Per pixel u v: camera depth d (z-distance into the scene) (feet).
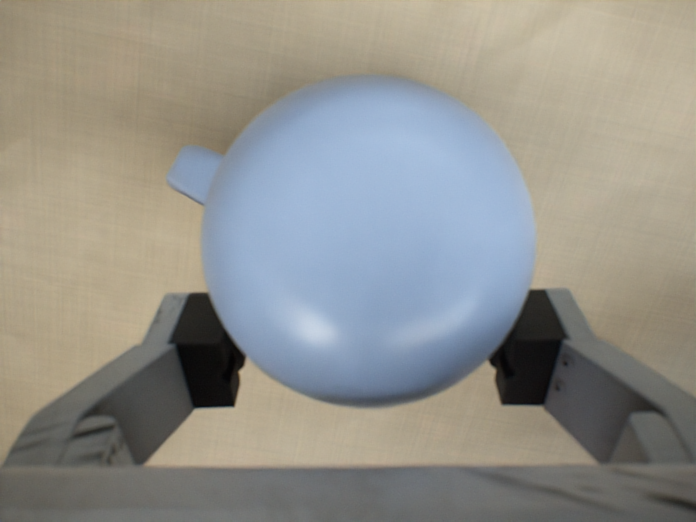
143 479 0.209
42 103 0.925
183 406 0.333
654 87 0.917
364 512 0.193
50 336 1.100
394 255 0.235
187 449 1.212
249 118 0.936
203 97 0.922
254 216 0.239
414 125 0.241
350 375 0.240
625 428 0.257
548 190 0.986
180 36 0.885
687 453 0.239
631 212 1.002
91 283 1.055
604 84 0.915
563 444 1.208
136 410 0.298
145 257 1.034
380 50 0.894
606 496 0.196
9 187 0.982
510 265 0.243
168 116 0.934
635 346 1.112
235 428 1.190
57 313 1.080
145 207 0.997
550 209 0.999
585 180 0.979
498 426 1.189
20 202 0.992
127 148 0.955
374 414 1.176
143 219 1.005
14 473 0.213
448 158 0.239
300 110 0.248
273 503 0.197
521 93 0.921
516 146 0.955
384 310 0.233
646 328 1.096
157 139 0.949
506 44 0.891
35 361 1.123
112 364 0.297
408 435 1.198
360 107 0.243
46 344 1.108
